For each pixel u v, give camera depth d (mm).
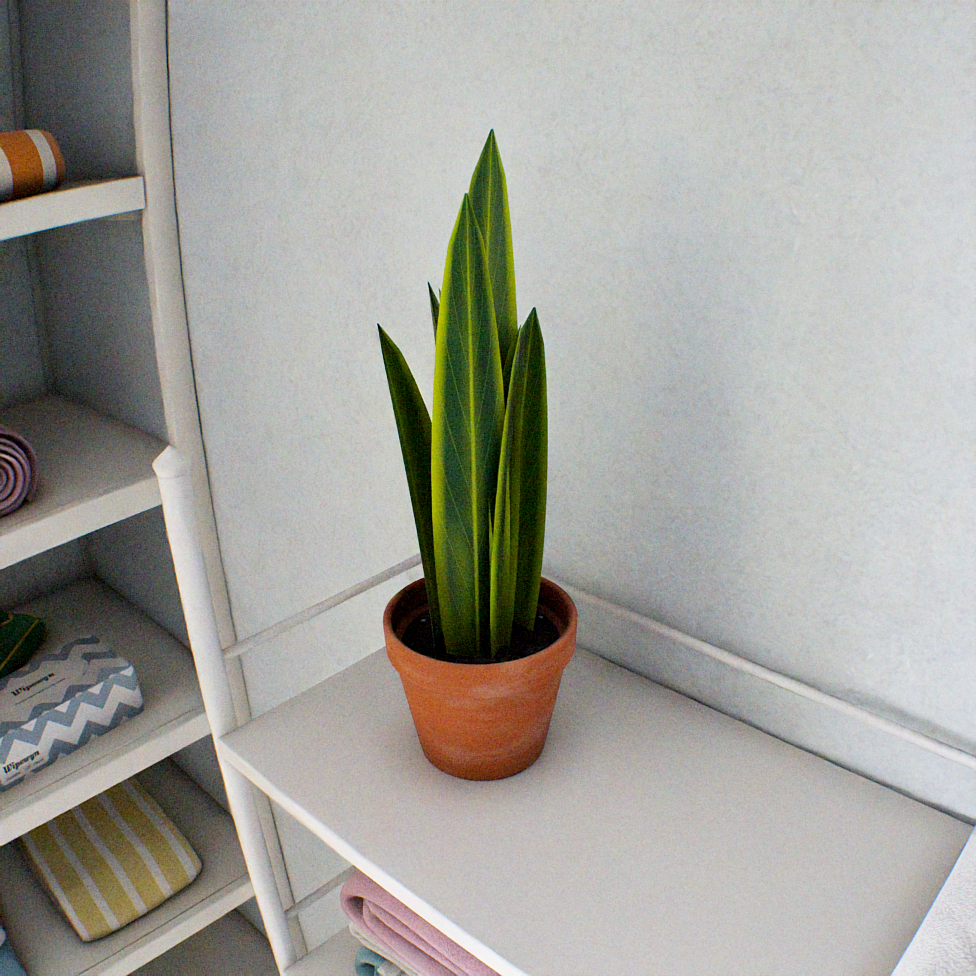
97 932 1080
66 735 972
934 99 338
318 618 902
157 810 1255
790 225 421
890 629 466
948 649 443
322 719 568
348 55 584
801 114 390
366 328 684
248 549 957
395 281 641
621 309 516
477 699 470
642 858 457
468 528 452
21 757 925
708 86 417
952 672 445
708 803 493
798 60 377
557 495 609
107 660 1038
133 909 1121
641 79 442
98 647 1063
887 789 492
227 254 783
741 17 386
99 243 971
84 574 1368
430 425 461
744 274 451
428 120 559
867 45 348
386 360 431
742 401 483
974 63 316
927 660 455
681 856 457
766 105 400
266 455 858
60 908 1107
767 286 445
